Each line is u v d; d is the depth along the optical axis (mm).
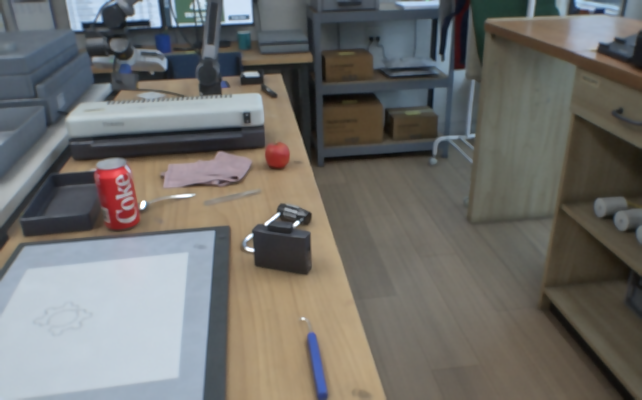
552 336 2101
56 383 656
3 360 694
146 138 1333
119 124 1315
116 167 965
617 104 1629
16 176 1265
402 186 3375
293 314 782
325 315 779
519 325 2164
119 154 1346
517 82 2621
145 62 1583
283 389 653
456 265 2564
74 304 798
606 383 1877
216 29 1504
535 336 2103
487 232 2838
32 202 1056
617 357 1829
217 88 1577
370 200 3207
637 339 1907
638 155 1992
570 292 2164
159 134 1358
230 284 853
